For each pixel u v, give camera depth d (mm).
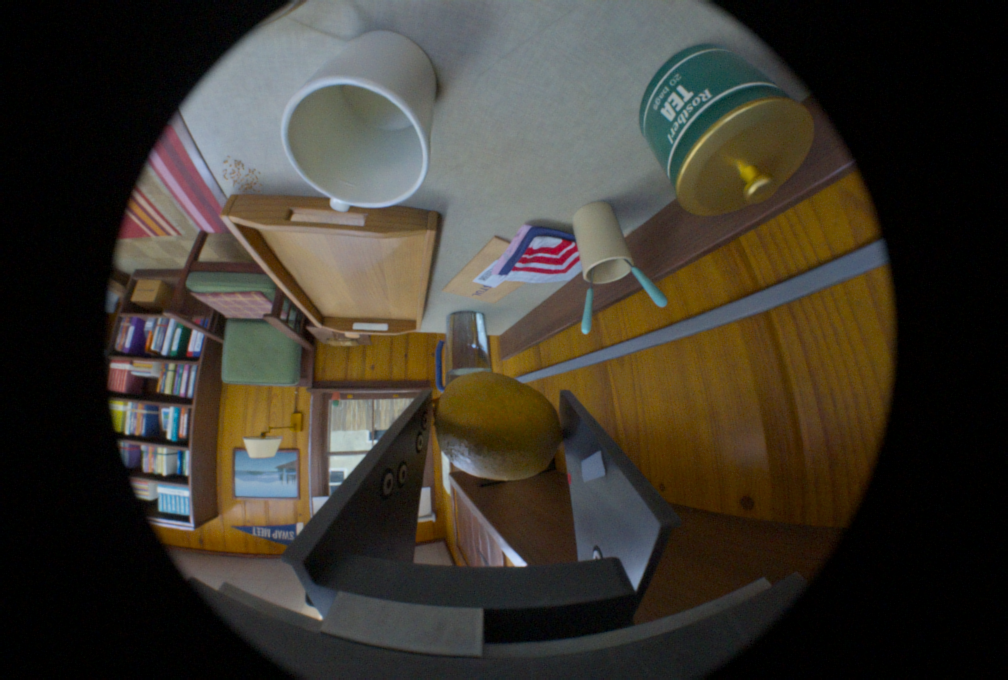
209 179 151
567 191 248
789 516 140
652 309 310
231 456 1333
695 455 240
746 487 182
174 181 666
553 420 87
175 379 1100
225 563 981
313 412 1690
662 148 145
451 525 1540
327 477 1669
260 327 1422
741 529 157
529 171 222
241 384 1458
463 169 214
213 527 1097
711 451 223
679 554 156
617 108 158
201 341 1239
